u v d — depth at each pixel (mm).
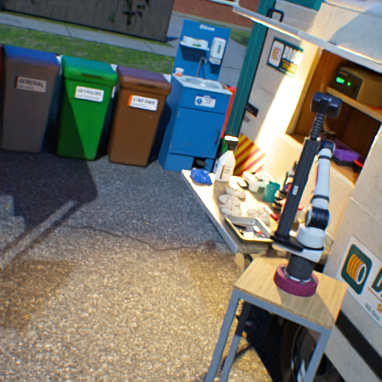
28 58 4922
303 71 3162
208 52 5886
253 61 5800
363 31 2732
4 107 5055
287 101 3262
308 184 2941
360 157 2892
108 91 5236
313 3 4853
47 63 4973
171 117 5741
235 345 2618
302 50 3528
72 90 5150
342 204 2655
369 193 2410
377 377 2240
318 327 2064
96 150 5487
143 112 5425
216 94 5620
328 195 2161
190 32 5749
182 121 5613
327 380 2755
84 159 5516
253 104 4060
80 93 5165
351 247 2474
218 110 5695
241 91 6000
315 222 2124
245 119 4151
